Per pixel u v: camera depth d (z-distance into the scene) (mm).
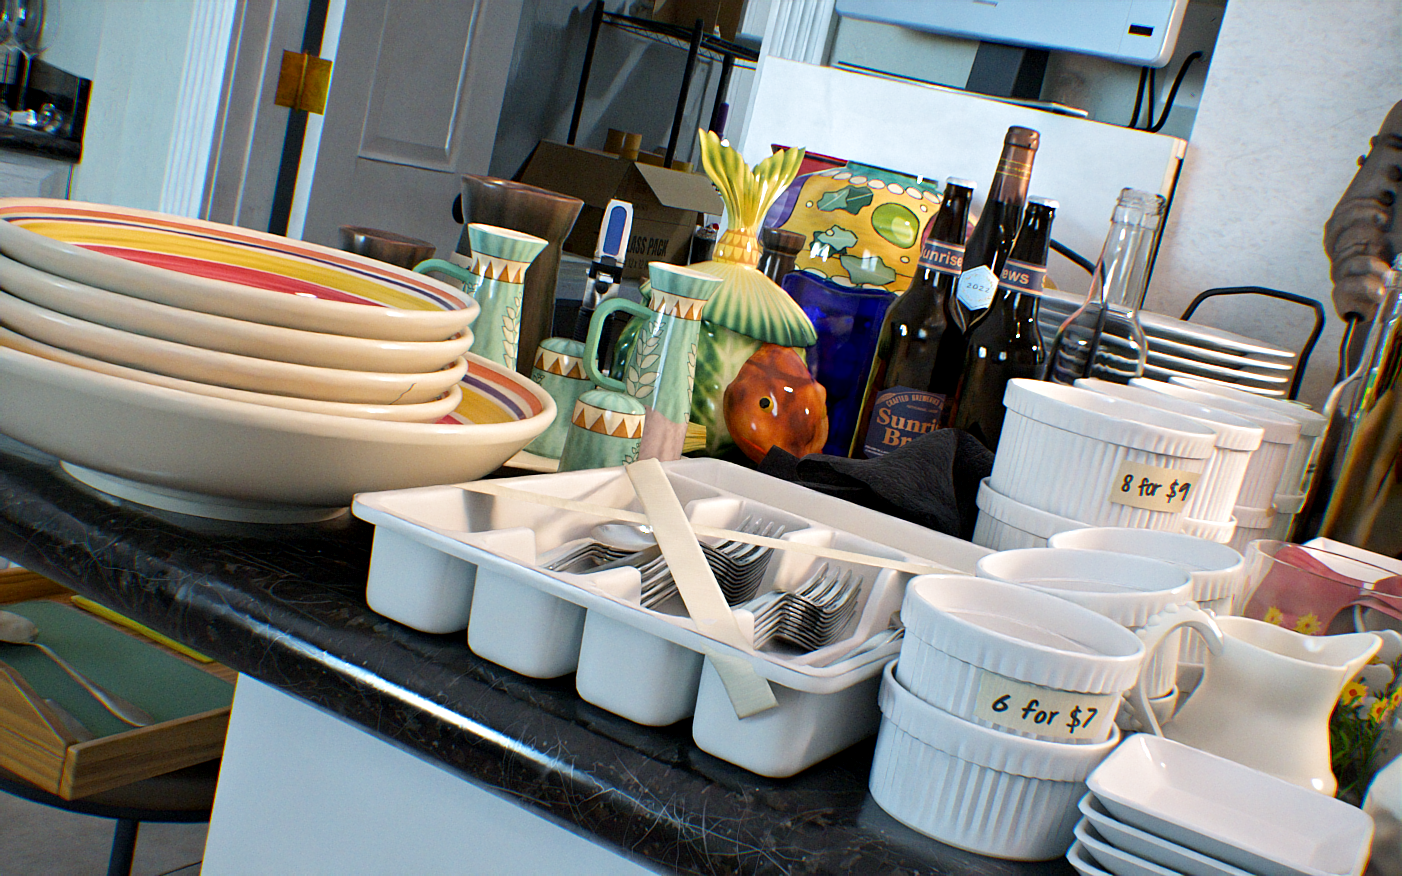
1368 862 614
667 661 638
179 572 739
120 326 734
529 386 914
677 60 5713
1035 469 919
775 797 612
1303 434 1227
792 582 833
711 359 1146
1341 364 1423
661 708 644
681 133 5867
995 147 1776
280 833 757
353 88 2743
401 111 2860
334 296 935
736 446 1161
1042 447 916
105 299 725
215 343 735
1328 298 1660
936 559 912
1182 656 759
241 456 709
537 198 1130
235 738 768
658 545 775
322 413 758
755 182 1196
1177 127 1894
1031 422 923
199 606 729
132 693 1242
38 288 737
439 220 3025
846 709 650
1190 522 1010
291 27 2672
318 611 708
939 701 602
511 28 3041
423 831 716
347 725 734
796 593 773
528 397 906
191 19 2640
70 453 724
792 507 952
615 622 644
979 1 1842
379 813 727
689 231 4864
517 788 650
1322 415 1271
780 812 606
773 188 1208
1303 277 1671
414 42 2838
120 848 1214
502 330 1025
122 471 728
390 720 679
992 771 594
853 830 598
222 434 697
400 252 1111
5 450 823
